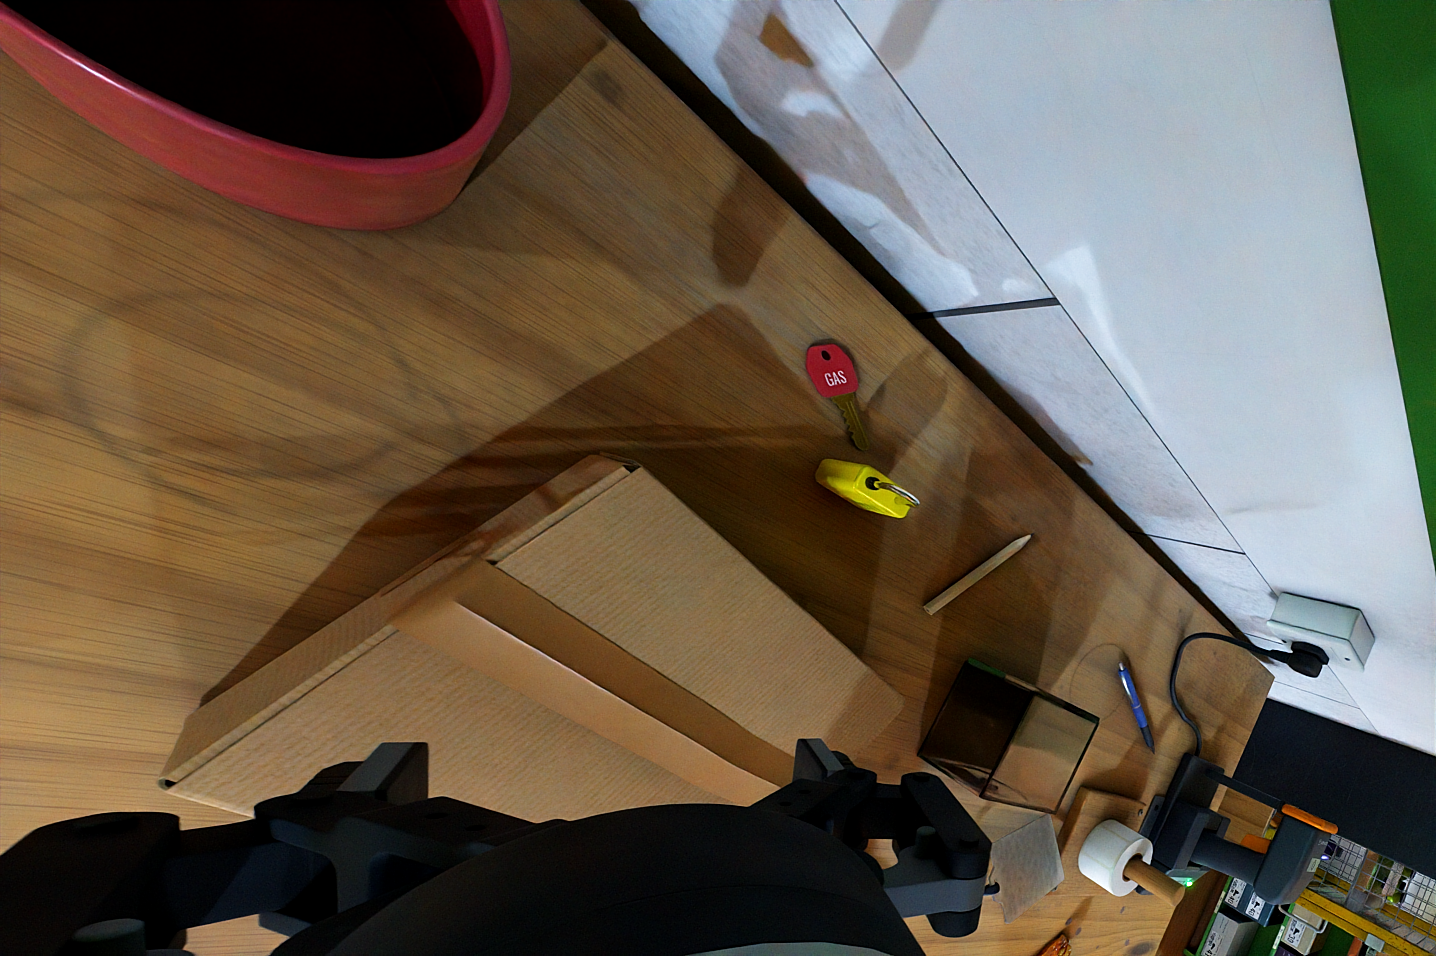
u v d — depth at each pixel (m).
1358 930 1.596
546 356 0.222
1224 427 0.319
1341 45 0.134
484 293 0.207
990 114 0.198
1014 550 0.411
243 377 0.177
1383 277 0.184
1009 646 0.443
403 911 0.070
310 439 0.189
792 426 0.291
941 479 0.360
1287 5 0.138
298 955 0.082
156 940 0.099
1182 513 0.460
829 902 0.080
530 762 0.213
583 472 0.220
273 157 0.125
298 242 0.177
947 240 0.269
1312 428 0.287
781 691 0.275
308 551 0.195
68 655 0.169
